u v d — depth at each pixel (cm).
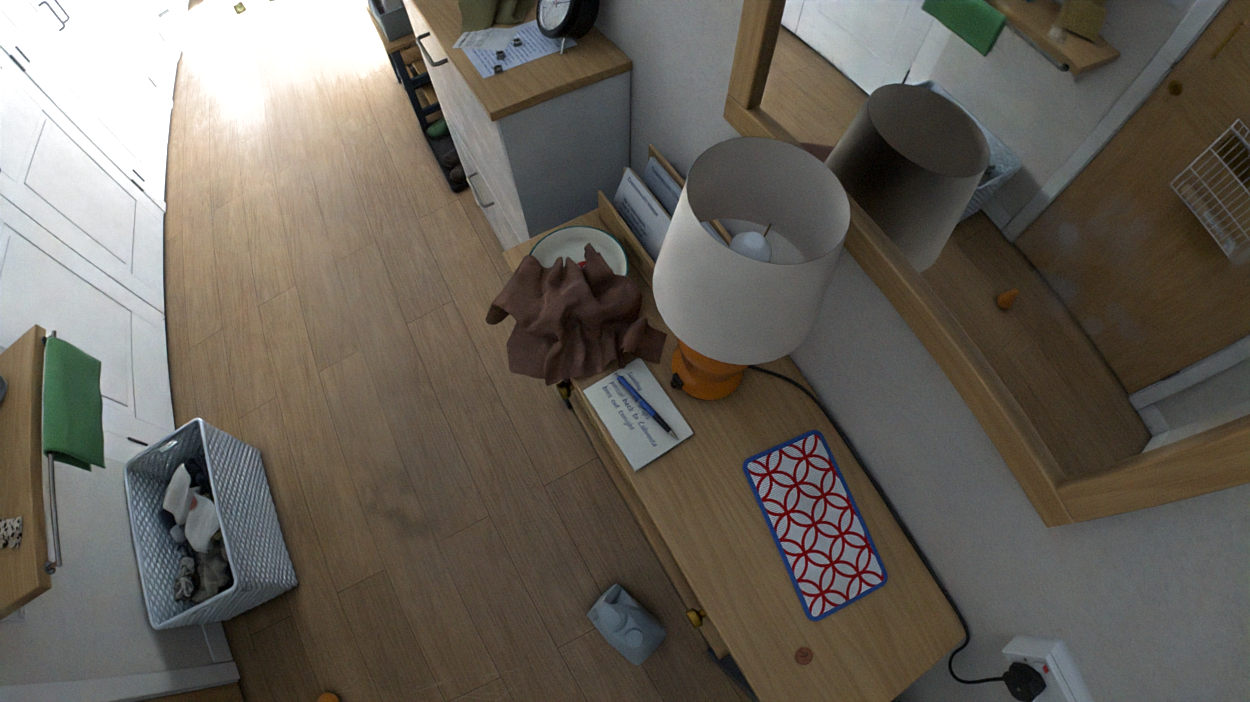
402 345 171.0
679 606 137.1
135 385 144.7
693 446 74.3
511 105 73.2
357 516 148.2
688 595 121.1
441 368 167.3
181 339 175.5
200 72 257.1
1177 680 28.6
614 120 88.1
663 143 83.6
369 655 131.7
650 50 70.7
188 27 290.6
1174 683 29.0
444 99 129.3
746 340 48.8
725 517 70.2
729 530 69.4
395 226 191.8
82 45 154.3
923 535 65.4
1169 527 28.0
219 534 120.7
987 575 54.2
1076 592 40.1
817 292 44.8
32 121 115.9
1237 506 21.7
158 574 115.0
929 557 65.9
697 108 68.4
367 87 230.3
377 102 224.5
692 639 133.3
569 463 154.1
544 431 158.2
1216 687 24.3
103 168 159.4
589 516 147.8
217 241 194.8
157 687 93.9
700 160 45.0
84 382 79.5
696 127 71.5
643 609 119.9
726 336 49.1
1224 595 23.4
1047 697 44.3
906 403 57.6
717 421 75.7
